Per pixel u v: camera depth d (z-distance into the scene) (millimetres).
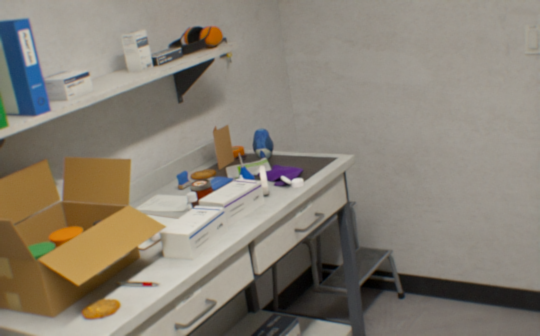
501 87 3062
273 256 2442
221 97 3150
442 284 3515
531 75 2982
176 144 2922
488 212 3278
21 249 1871
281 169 2716
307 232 2618
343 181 2826
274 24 3460
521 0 2905
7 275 1957
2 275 1968
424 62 3199
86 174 2256
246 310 3379
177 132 2924
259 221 2356
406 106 3312
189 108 2978
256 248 2357
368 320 3452
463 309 3423
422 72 3219
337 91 3468
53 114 2119
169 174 2850
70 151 2475
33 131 2344
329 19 3365
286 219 2498
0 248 1913
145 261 2188
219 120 3146
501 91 3068
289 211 2481
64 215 2313
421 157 3358
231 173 2839
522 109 3047
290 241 2526
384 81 3327
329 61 3437
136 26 2706
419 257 3538
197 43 2724
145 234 2071
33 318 1943
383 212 3558
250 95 3326
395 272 3561
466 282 3445
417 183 3412
